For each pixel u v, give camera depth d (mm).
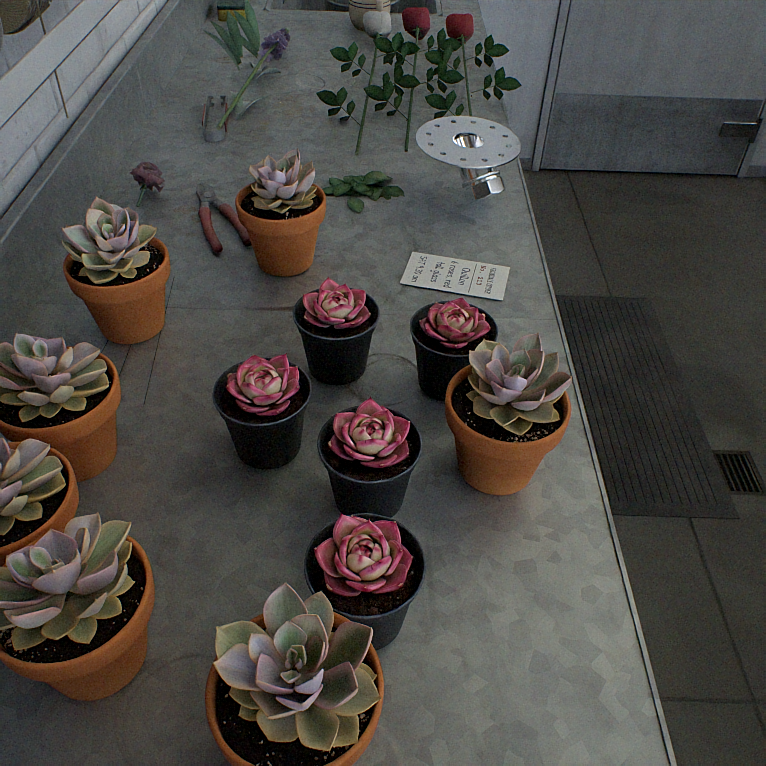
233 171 1135
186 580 610
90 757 507
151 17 1348
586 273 2550
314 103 1332
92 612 461
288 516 660
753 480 1890
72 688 506
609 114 2930
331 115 1291
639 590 1640
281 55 1487
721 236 2751
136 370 797
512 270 956
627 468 1889
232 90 1366
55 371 628
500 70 1314
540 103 2917
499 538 649
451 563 629
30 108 900
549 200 2919
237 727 442
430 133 1052
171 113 1285
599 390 2104
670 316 2382
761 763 1377
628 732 529
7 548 523
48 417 610
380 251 981
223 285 916
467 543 644
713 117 2930
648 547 1724
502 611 597
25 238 848
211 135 1199
